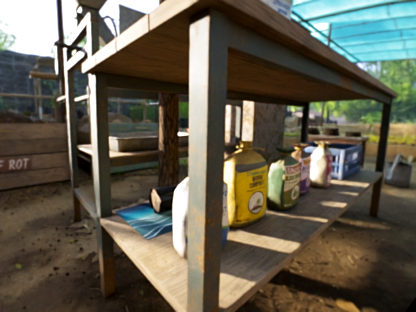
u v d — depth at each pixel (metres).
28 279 0.826
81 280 0.825
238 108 1.447
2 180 1.788
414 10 4.103
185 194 0.477
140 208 0.780
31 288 0.782
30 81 6.462
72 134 1.223
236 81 0.802
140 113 8.091
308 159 0.915
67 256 0.970
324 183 0.995
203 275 0.316
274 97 1.344
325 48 0.475
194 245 0.327
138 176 2.370
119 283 0.813
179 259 0.495
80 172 2.522
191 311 0.345
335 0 4.224
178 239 0.494
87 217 1.367
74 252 1.000
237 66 0.576
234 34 0.311
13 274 0.850
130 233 0.608
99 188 0.687
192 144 0.314
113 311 0.692
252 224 0.665
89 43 0.819
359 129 7.786
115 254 0.985
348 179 1.176
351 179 1.176
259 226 0.652
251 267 0.468
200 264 0.319
